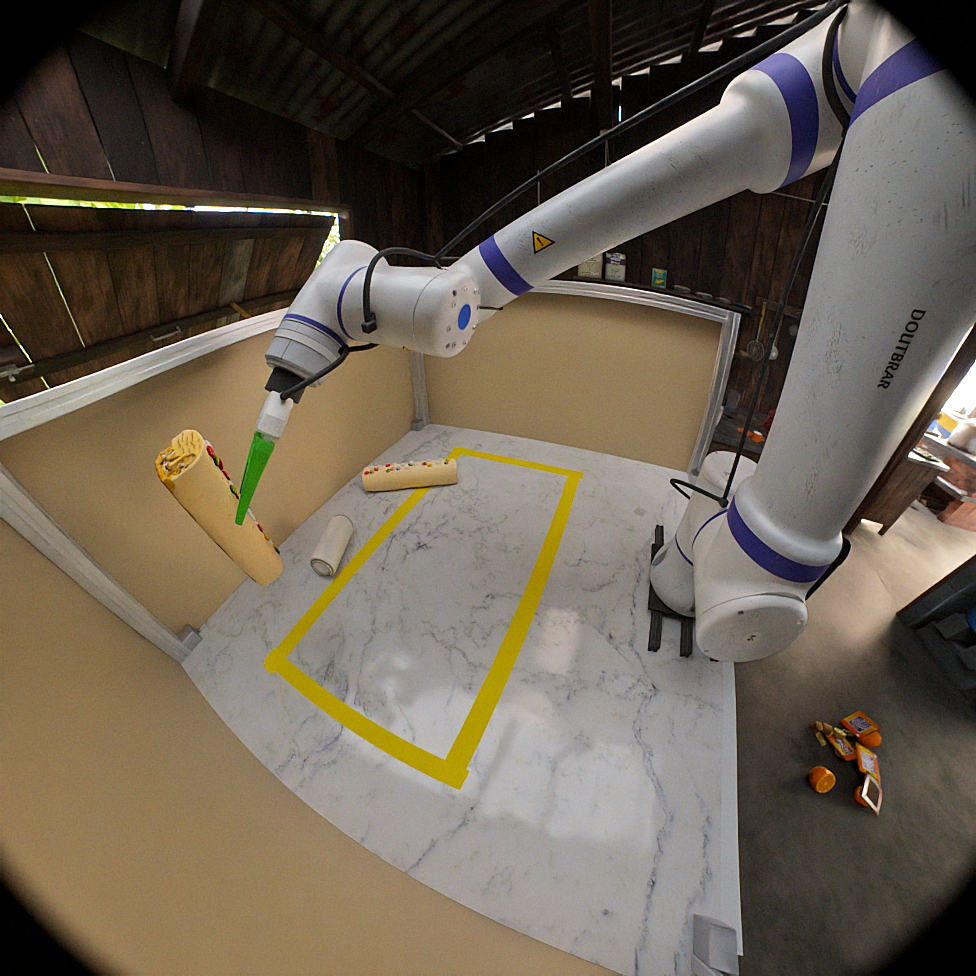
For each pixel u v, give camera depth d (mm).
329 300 296
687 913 161
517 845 256
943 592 780
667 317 732
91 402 246
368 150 1147
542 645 535
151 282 689
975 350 691
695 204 220
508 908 191
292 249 1211
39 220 300
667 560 562
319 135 839
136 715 168
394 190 1429
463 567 695
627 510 829
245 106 543
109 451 301
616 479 947
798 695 884
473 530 789
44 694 95
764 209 971
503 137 1247
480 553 727
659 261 1449
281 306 1534
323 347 323
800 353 184
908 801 424
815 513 199
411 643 542
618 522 792
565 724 408
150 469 379
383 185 1335
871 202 86
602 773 332
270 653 488
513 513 836
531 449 1099
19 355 403
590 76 846
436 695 459
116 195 398
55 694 103
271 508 698
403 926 129
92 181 330
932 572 1179
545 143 1208
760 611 255
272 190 806
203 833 112
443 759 366
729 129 146
